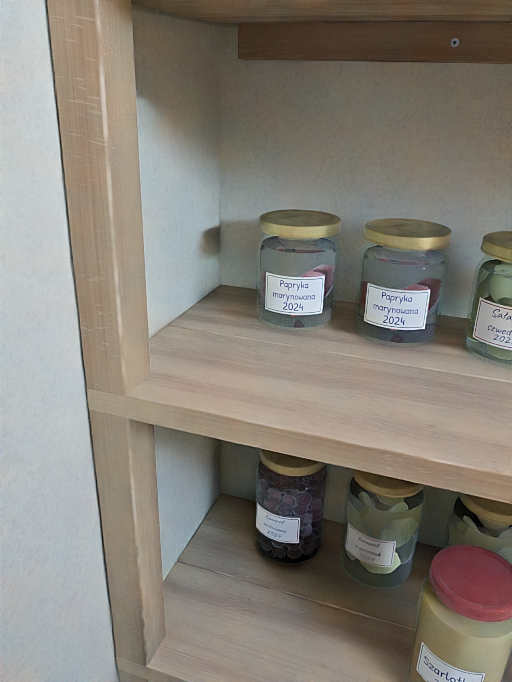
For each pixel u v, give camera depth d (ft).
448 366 1.811
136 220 1.518
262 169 2.249
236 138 2.238
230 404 1.574
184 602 2.309
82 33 1.264
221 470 2.887
